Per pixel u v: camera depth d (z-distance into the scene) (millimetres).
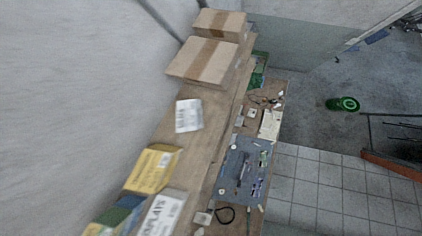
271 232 1324
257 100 1228
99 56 245
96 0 218
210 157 401
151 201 353
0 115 164
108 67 265
